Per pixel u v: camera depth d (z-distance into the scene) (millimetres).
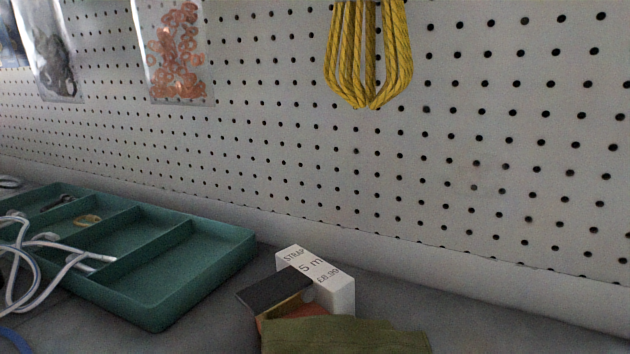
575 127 302
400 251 424
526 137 322
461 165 358
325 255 483
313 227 477
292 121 440
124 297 370
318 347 324
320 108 415
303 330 328
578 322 351
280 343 322
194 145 539
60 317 399
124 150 632
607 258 322
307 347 324
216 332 366
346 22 291
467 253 385
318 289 353
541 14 289
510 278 370
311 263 380
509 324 354
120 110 601
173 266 472
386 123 382
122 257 454
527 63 304
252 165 495
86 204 655
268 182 491
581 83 291
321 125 422
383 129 386
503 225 357
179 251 506
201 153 537
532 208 339
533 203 337
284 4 395
